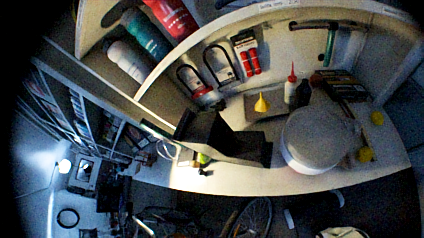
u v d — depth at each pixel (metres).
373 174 0.144
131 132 0.725
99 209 0.506
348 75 0.232
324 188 0.223
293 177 0.278
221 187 0.369
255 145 0.248
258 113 0.417
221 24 0.102
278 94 0.411
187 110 0.242
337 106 0.271
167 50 0.167
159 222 0.590
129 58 0.130
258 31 0.221
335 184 0.209
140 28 0.079
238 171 0.364
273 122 0.376
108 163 2.815
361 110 0.210
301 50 0.257
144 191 1.010
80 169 1.427
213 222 1.101
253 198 0.598
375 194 0.410
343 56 0.194
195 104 0.616
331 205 0.535
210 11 0.147
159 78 0.343
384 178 0.382
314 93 0.336
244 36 0.232
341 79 0.247
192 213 1.269
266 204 0.953
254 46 0.271
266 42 0.261
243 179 0.345
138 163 0.900
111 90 0.222
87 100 0.160
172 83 0.424
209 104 0.616
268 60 0.340
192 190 0.421
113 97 0.240
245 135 0.270
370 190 0.461
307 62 0.302
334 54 0.209
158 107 0.356
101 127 0.586
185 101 0.525
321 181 0.234
